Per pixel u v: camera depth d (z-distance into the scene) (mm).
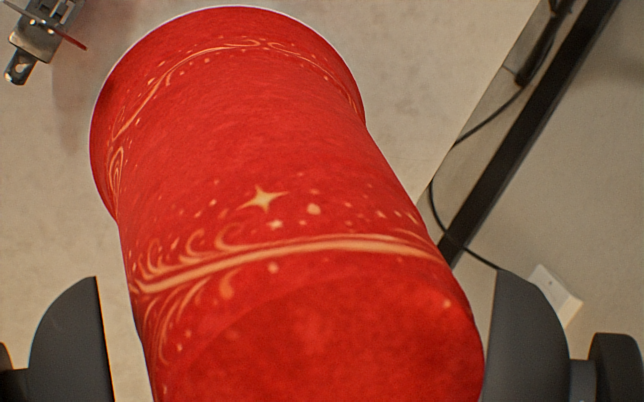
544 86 1065
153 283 101
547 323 92
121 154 146
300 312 85
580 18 1041
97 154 171
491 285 1026
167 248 102
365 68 190
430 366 95
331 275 84
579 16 1044
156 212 111
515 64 1058
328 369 90
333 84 159
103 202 182
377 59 190
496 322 88
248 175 105
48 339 88
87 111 173
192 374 84
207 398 87
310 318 85
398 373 94
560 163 989
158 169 120
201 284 89
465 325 94
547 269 915
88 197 184
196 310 87
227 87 134
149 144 131
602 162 914
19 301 191
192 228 100
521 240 1004
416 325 91
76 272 193
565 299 842
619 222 849
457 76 199
